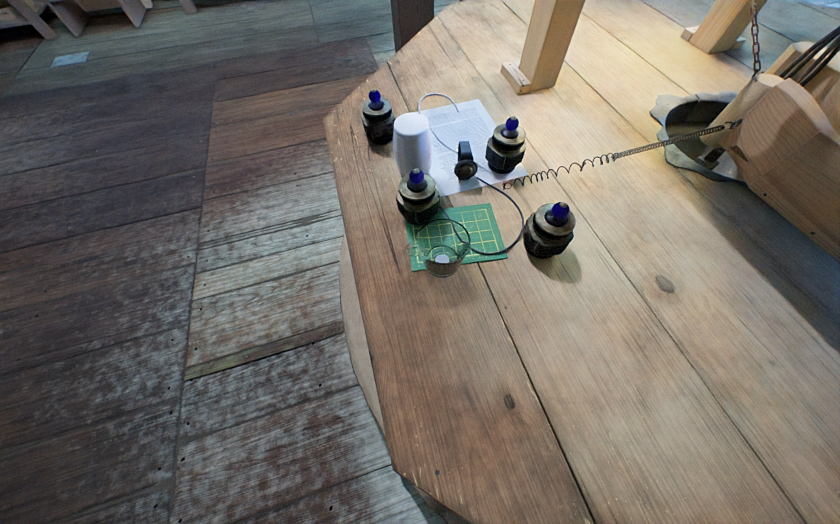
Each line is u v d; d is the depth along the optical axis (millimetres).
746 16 823
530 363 454
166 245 1310
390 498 849
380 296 515
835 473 380
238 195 1451
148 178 1522
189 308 1159
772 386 433
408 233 578
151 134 1701
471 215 598
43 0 2130
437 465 392
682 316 488
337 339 1086
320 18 2422
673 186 632
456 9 1085
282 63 2074
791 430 405
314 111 1786
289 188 1470
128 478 885
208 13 2504
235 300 1170
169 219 1382
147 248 1303
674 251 551
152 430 947
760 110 554
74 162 1599
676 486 376
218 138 1674
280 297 1172
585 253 551
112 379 1029
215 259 1269
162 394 1001
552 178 649
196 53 2168
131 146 1652
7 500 863
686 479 379
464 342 473
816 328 474
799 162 490
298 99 1852
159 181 1510
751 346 462
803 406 419
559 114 763
